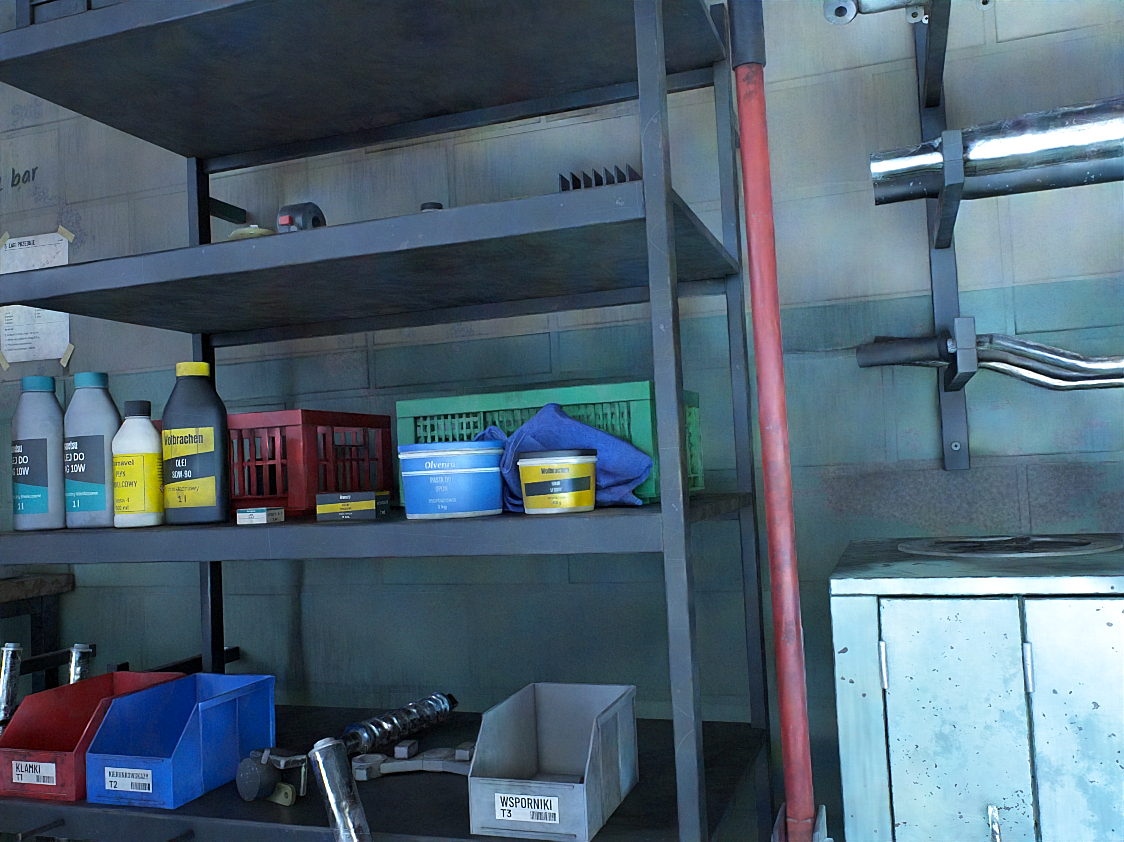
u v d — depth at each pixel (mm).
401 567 1989
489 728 1252
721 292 1649
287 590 2078
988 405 1637
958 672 1040
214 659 1948
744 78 967
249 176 2141
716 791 1296
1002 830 1022
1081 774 999
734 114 1678
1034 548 1249
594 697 1378
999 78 1647
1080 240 1599
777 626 980
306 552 1251
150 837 1318
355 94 1710
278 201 2114
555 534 1141
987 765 1028
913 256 1683
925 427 1669
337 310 1788
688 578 1097
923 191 1437
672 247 1127
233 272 1302
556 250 1385
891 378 1690
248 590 2110
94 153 2285
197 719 1386
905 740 1056
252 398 2120
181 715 1564
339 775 1207
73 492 1473
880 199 1458
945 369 1630
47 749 1523
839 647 1081
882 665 1061
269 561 2094
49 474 1481
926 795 1047
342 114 1801
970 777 1033
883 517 1687
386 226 1227
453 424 1961
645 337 1835
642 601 1823
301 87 1668
